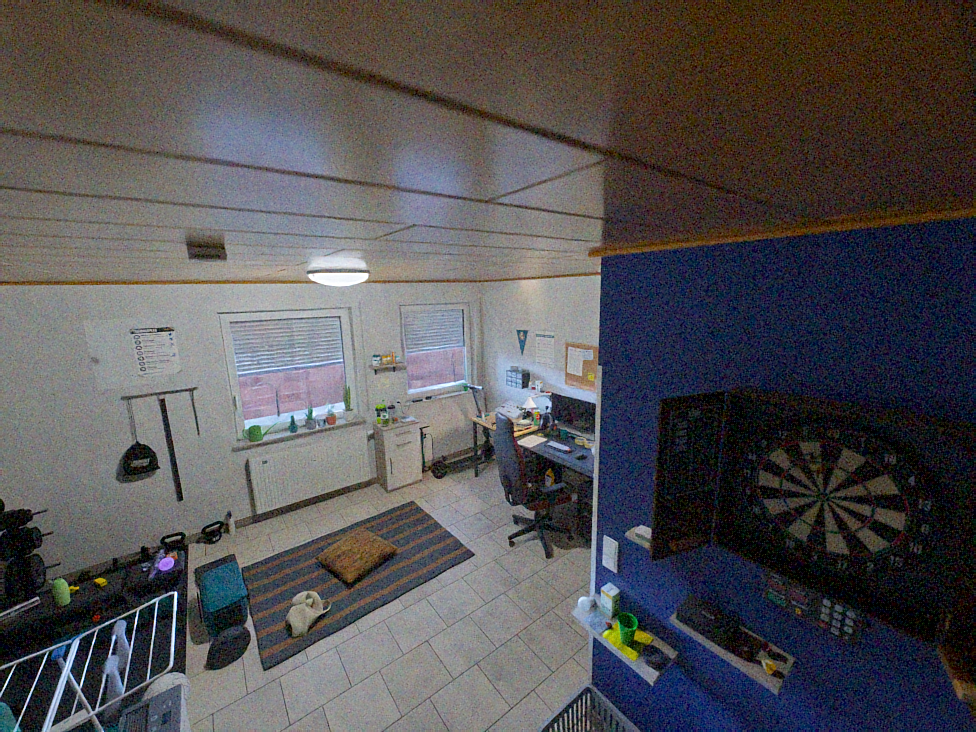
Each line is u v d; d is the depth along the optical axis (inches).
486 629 106.60
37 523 122.18
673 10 8.93
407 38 9.67
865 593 43.41
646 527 64.84
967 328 35.50
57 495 124.04
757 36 9.95
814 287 43.84
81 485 127.10
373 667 96.54
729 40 10.08
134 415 132.70
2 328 112.50
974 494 33.89
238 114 13.44
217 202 25.59
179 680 86.64
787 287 45.83
